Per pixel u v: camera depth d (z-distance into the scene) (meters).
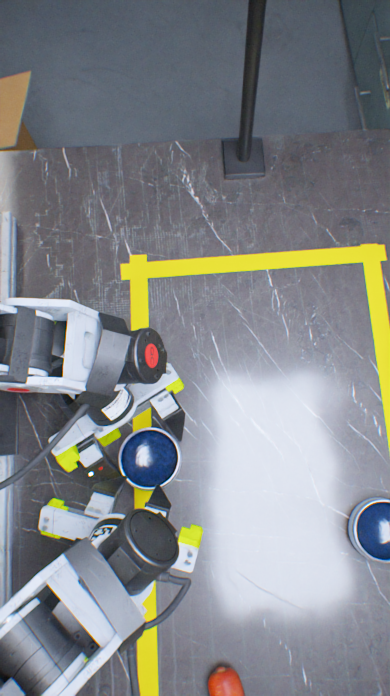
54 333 0.589
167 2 2.001
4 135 1.370
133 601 0.488
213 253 0.847
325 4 2.002
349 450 0.783
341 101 1.914
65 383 0.527
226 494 0.769
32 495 0.768
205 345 0.816
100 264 0.843
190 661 0.723
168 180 0.874
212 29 1.976
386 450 0.783
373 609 0.738
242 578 0.745
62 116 1.896
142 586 0.487
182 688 0.716
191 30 1.975
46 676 0.421
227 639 0.729
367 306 0.830
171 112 1.902
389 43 1.513
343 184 0.874
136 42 1.963
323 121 1.896
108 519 0.589
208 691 0.715
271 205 0.865
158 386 0.670
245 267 0.842
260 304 0.830
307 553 0.753
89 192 0.869
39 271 0.840
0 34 1.968
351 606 0.738
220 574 0.746
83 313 0.561
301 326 0.823
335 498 0.769
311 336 0.819
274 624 0.733
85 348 0.583
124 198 0.867
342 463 0.779
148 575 0.479
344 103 1.912
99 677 0.718
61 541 0.755
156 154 0.884
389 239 0.854
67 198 0.866
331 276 0.840
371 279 0.839
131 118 1.896
